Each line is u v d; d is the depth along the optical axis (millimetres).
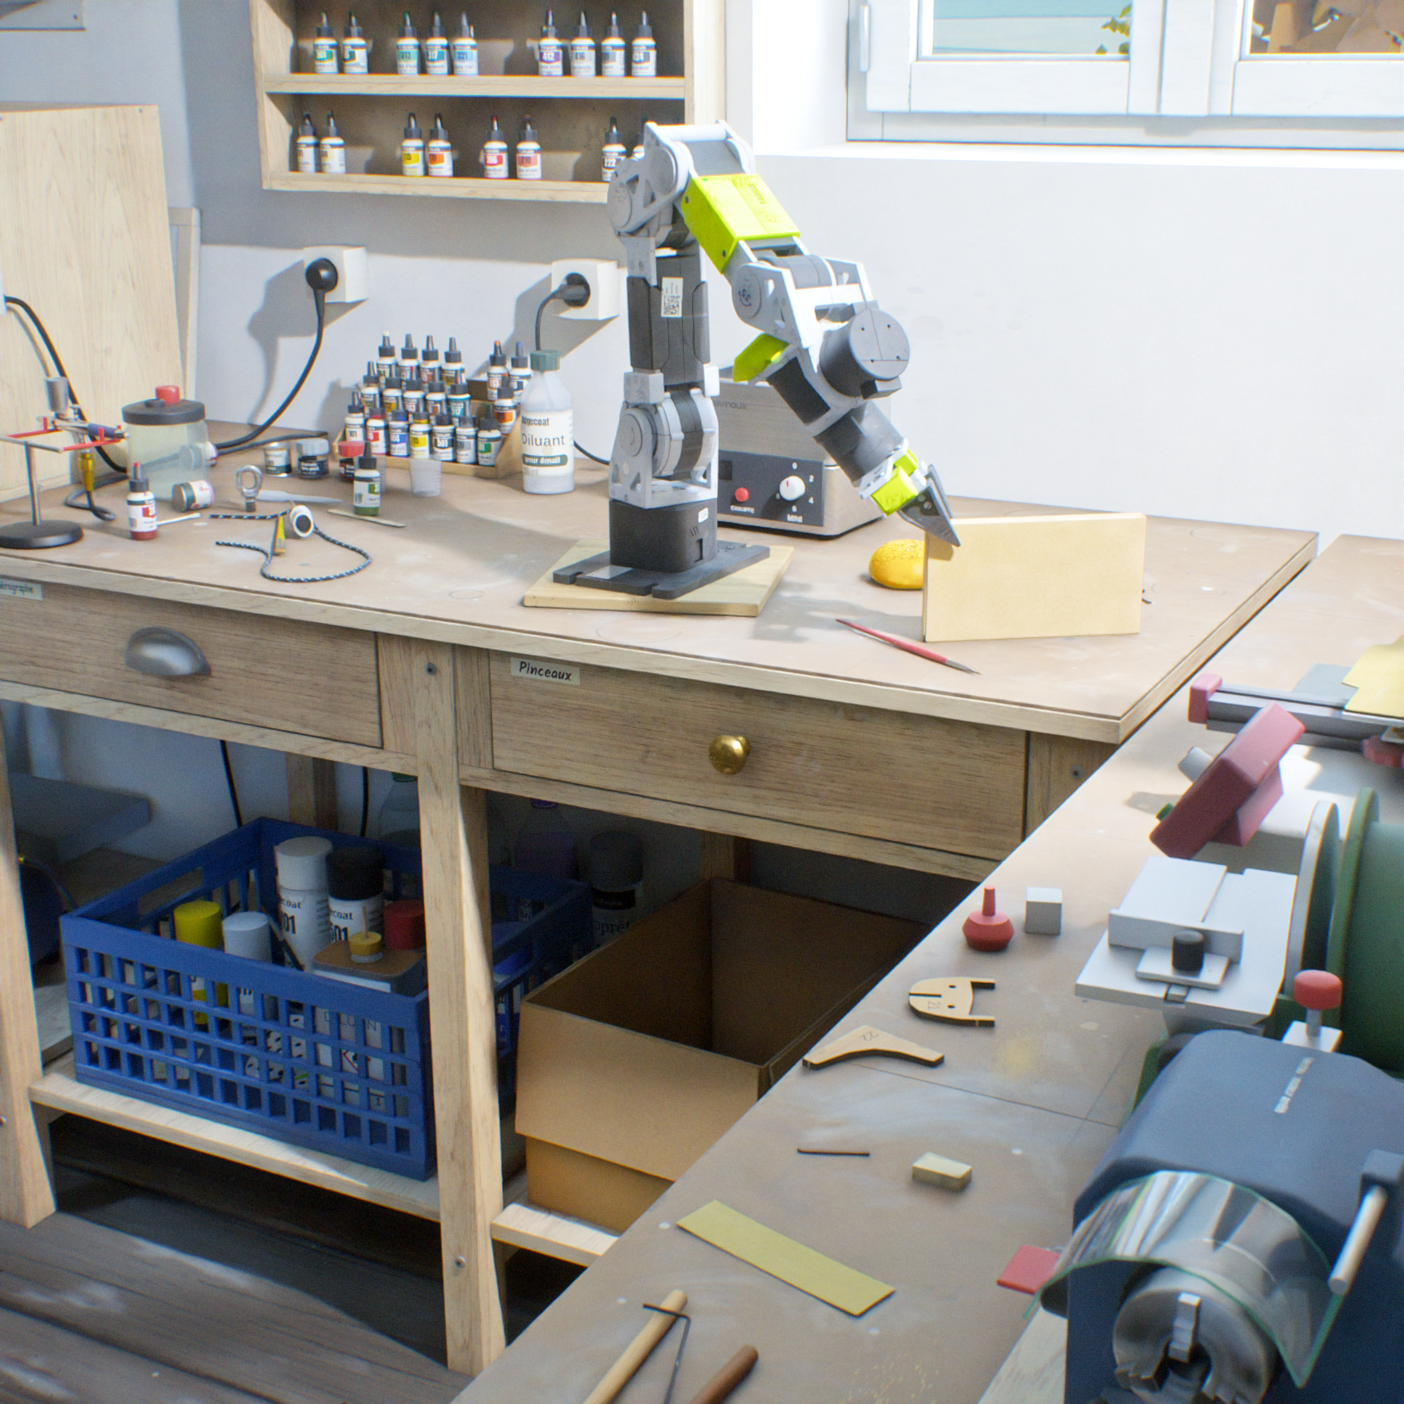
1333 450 2077
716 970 2360
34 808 2890
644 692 1791
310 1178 2178
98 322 2370
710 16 2218
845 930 2255
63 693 2125
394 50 2449
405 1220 2393
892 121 2447
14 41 2719
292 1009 2489
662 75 2298
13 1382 2120
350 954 2237
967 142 2448
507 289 2474
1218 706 1329
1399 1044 915
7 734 3089
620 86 2249
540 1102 2042
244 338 2678
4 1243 2357
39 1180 2389
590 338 2439
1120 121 2325
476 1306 2088
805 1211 922
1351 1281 618
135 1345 2176
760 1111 1005
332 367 2626
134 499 2096
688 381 1858
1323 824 938
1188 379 2125
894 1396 799
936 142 2454
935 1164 946
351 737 1960
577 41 2285
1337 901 902
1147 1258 641
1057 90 2324
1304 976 783
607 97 2260
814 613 1835
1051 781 1635
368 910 2410
